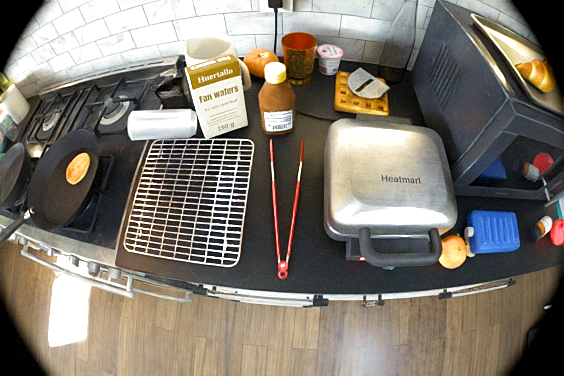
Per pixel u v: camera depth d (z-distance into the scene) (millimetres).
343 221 387
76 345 1108
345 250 472
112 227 521
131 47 673
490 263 431
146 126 509
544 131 255
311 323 1218
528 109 255
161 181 551
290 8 561
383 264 348
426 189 390
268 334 1200
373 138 436
